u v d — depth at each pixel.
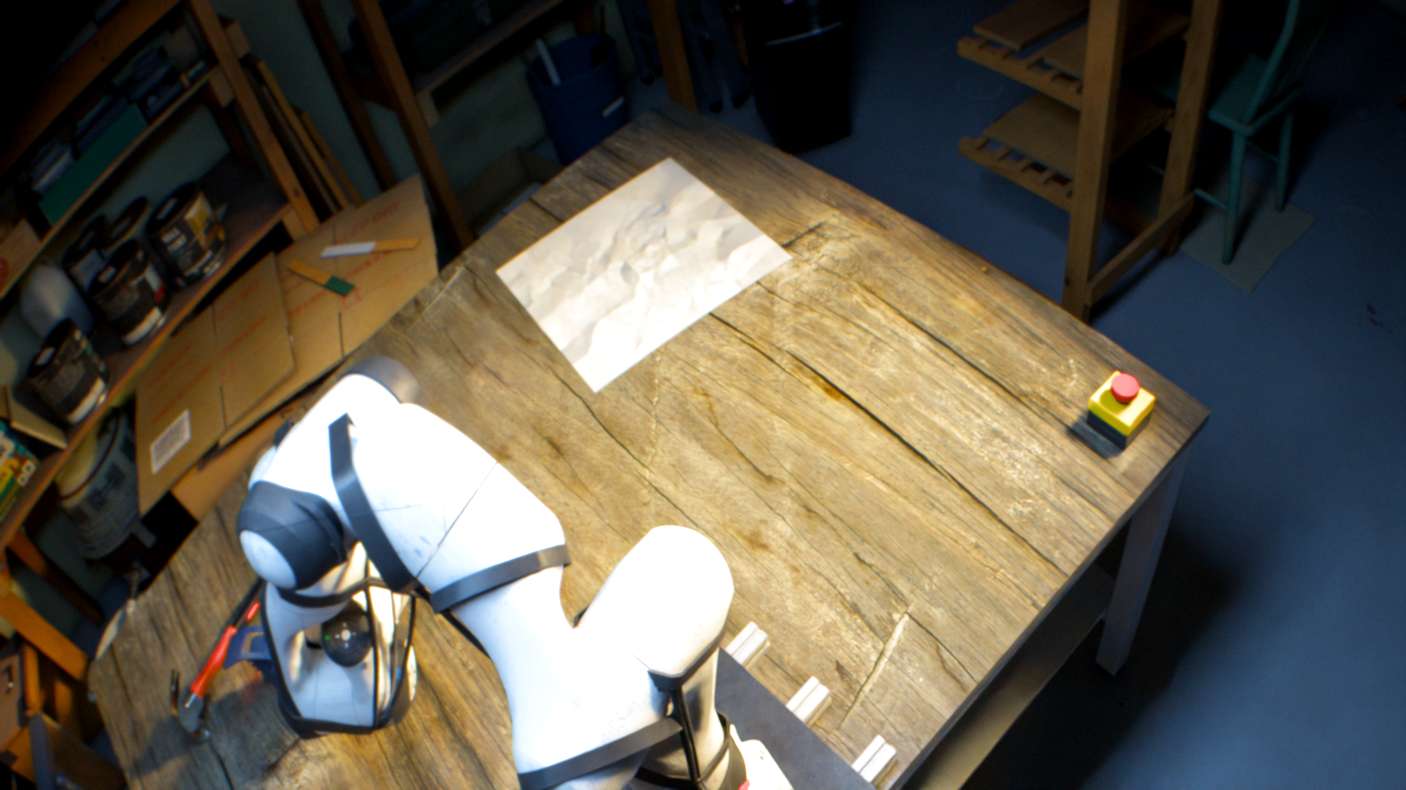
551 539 0.748
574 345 1.446
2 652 1.696
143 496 1.528
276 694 1.267
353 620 0.966
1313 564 2.153
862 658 1.247
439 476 0.683
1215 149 2.661
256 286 1.688
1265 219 2.546
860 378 1.395
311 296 1.667
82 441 1.770
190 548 1.373
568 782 0.768
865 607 1.270
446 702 1.249
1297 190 2.601
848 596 1.276
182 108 1.632
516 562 0.723
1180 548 2.170
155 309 1.575
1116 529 1.328
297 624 0.884
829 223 1.514
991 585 1.276
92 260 1.541
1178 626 2.107
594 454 1.369
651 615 0.798
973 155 2.080
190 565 1.360
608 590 0.810
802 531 1.310
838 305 1.446
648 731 0.804
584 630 0.795
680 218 1.537
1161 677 2.069
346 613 0.962
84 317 1.616
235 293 1.694
